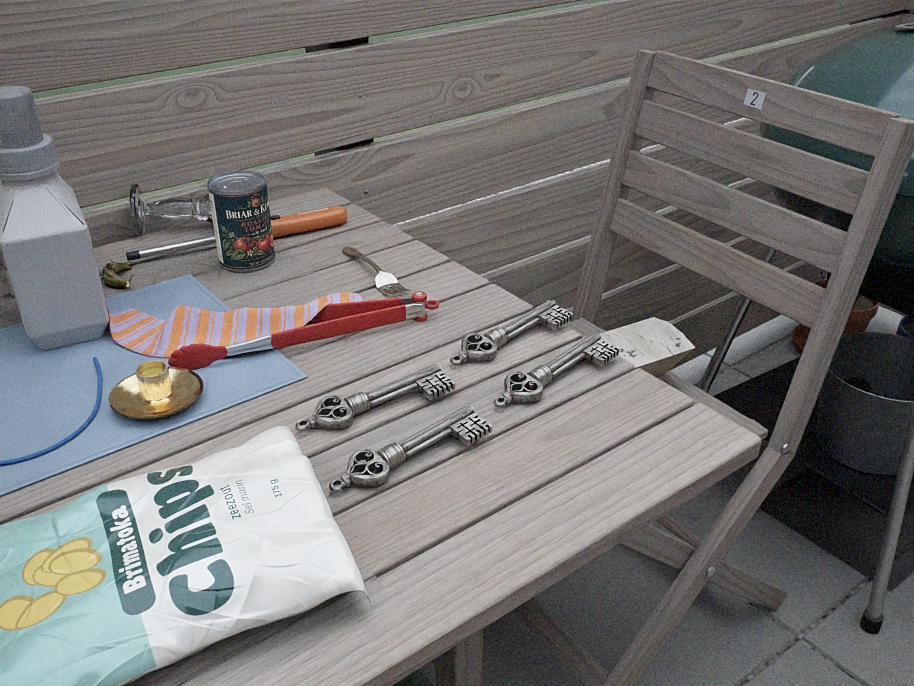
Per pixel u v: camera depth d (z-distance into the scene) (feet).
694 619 5.118
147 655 1.832
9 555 2.031
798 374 4.023
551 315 3.091
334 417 2.607
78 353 2.971
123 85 3.641
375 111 4.380
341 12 4.052
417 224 4.849
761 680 4.766
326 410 2.642
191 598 1.874
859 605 5.206
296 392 2.785
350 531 2.265
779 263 7.430
